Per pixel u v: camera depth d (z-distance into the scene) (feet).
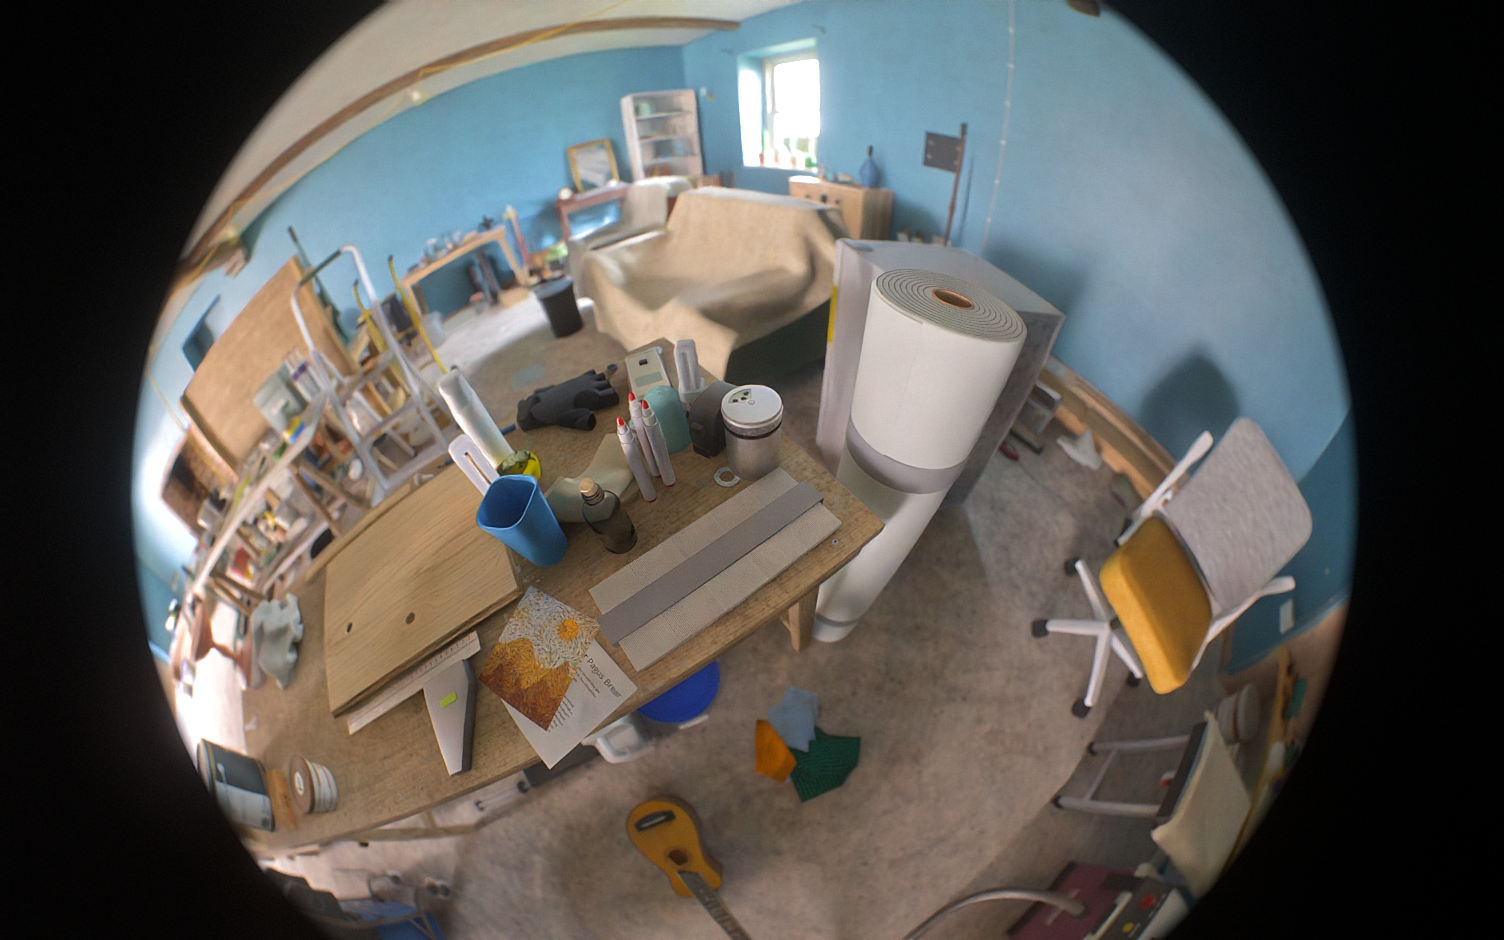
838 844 2.260
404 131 4.116
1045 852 1.668
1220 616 1.434
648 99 8.320
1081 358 5.443
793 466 1.456
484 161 7.021
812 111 7.298
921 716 2.939
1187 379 3.317
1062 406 5.035
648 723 3.070
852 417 1.488
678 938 1.631
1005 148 3.924
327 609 1.017
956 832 2.131
